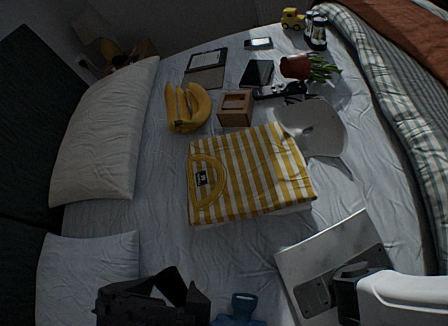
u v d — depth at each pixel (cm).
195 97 52.9
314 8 61.8
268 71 54.4
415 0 43.3
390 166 32.9
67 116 75.0
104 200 55.3
